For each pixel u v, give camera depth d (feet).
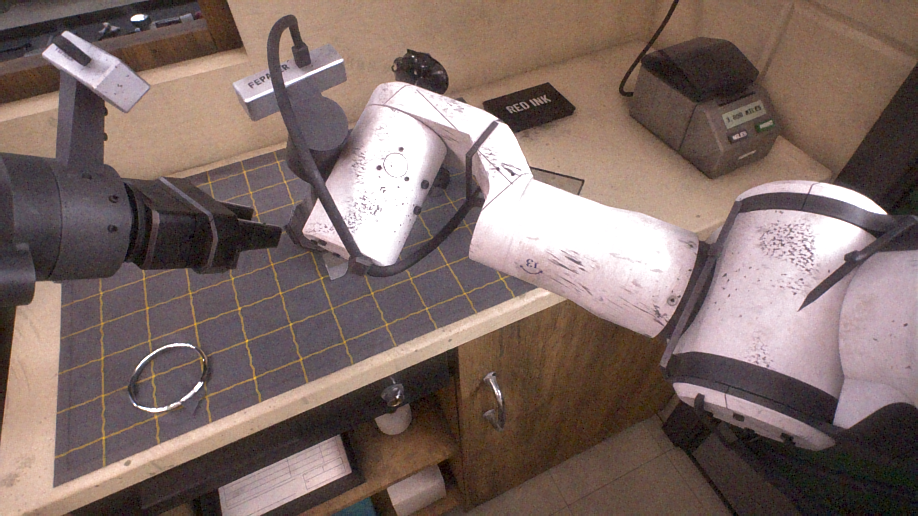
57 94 2.125
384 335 1.825
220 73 2.237
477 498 3.791
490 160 1.044
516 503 4.262
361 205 1.045
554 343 2.406
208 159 2.491
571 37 2.924
